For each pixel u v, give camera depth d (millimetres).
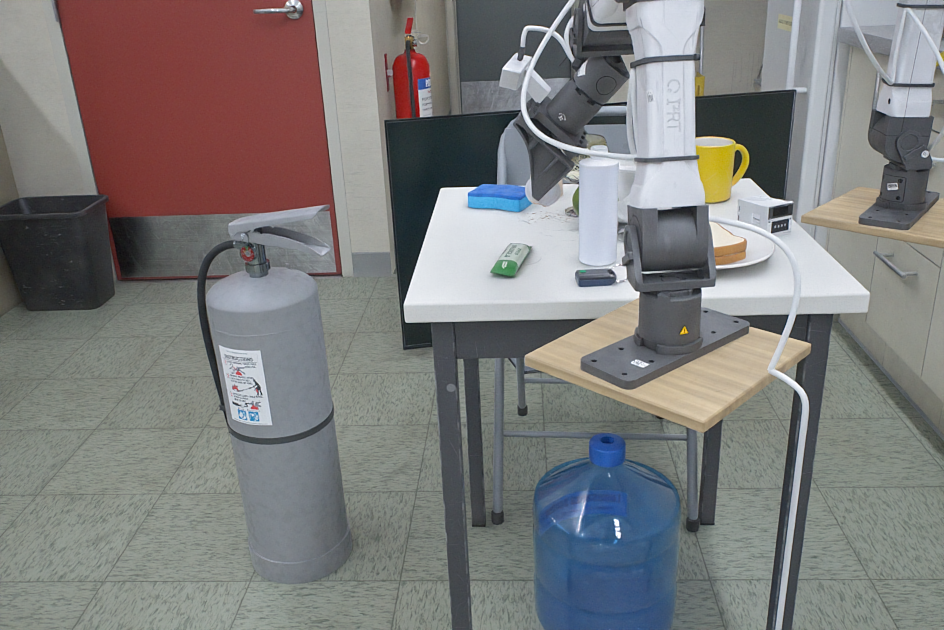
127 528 1886
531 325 1115
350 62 3012
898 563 1670
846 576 1642
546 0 6134
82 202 3174
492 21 6208
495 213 1429
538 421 2237
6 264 3137
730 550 1727
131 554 1801
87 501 1989
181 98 3093
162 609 1641
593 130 1882
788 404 2262
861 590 1605
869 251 2328
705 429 754
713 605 1586
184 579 1719
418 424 2251
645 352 860
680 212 844
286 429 1561
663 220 836
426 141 2374
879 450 2040
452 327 1116
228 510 1931
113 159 3195
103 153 3188
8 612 1653
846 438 2095
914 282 2064
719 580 1647
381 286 3216
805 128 2566
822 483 1926
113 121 3138
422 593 1651
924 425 2135
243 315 1469
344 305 3055
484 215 1421
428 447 2142
